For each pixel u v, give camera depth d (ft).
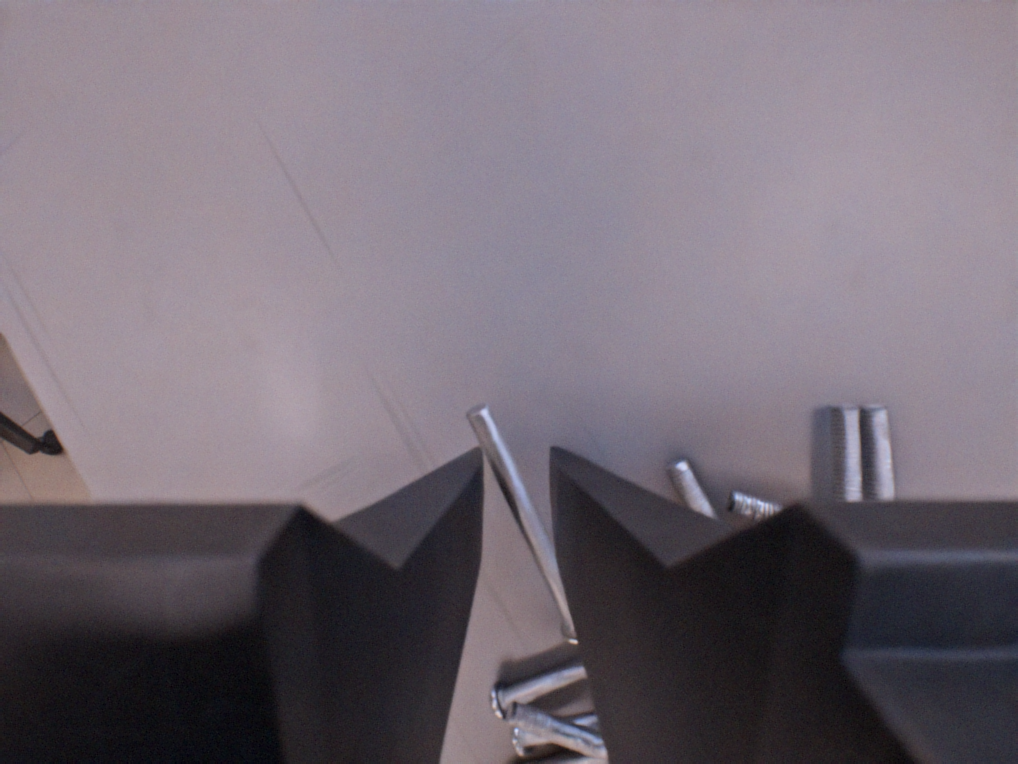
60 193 0.442
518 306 0.358
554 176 0.342
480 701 0.404
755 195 0.315
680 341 0.335
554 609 0.380
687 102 0.317
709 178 0.320
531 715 0.338
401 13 0.353
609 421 0.353
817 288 0.313
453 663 0.251
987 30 0.278
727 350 0.329
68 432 0.474
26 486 4.899
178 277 0.424
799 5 0.297
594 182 0.336
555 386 0.359
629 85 0.324
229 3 0.383
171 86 0.403
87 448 0.471
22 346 0.475
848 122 0.298
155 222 0.423
